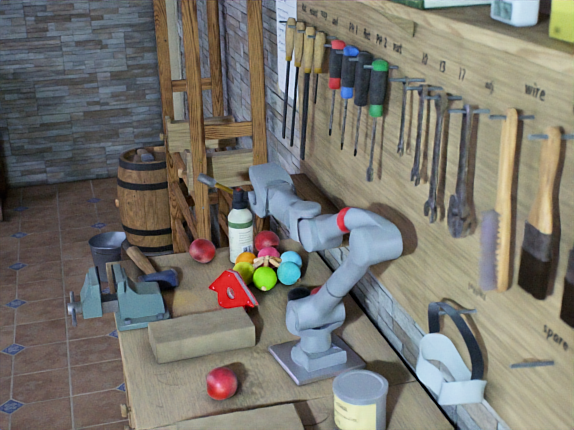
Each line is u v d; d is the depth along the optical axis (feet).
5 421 10.307
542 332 3.858
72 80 18.025
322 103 6.688
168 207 12.653
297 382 5.587
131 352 6.059
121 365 11.439
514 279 4.047
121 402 10.613
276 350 5.960
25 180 18.493
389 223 4.749
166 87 10.775
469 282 4.519
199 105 8.585
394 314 6.054
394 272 5.593
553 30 2.955
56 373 11.297
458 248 4.602
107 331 12.334
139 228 12.732
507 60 3.866
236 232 7.321
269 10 8.456
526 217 3.870
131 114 18.605
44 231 16.047
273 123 8.837
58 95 18.055
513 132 3.670
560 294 3.673
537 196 3.486
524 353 4.042
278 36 8.154
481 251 3.931
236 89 10.478
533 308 3.909
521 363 3.760
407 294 5.415
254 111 8.763
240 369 5.805
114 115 18.514
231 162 9.261
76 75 18.010
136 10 17.867
